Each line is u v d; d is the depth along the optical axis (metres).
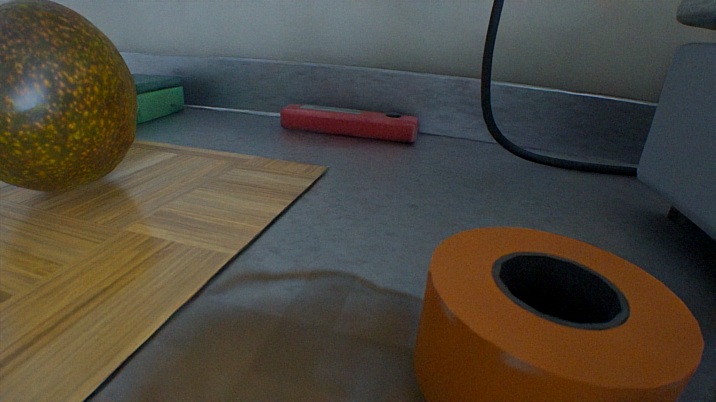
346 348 0.095
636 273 0.086
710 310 0.118
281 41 0.347
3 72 0.108
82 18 0.131
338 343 0.097
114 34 0.388
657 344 0.064
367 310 0.110
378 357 0.094
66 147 0.130
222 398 0.079
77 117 0.128
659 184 0.183
